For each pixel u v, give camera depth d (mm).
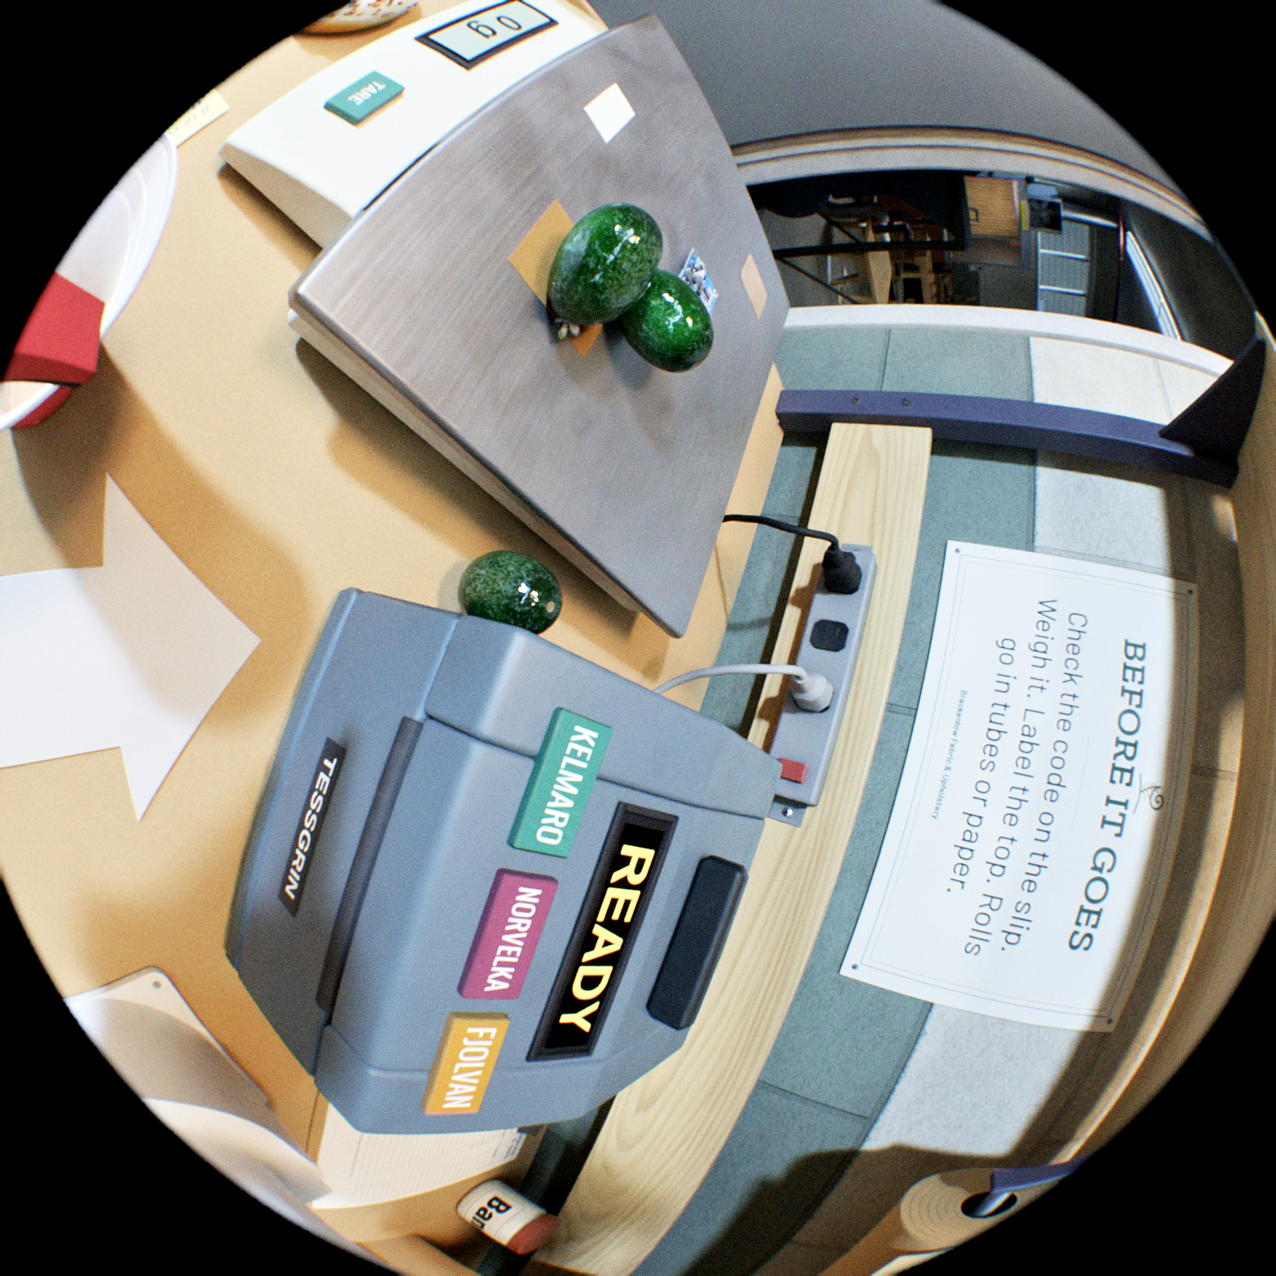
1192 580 391
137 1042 100
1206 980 194
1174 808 336
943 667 497
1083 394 514
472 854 149
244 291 154
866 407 571
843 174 1508
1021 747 435
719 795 228
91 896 123
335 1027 135
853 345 697
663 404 316
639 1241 328
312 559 211
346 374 205
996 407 497
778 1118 394
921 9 443
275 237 156
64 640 120
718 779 224
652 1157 381
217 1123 97
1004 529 516
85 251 60
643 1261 339
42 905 92
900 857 451
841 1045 405
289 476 194
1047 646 453
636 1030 204
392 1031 129
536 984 163
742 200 357
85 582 126
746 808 266
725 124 1071
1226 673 344
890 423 567
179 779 168
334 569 221
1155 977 280
